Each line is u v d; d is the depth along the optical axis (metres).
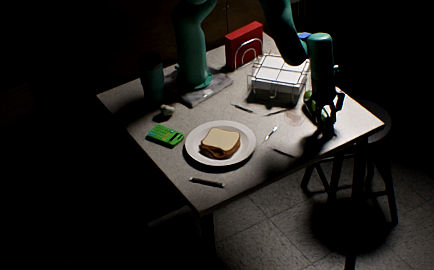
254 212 3.237
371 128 2.454
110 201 3.049
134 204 2.985
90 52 2.617
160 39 2.744
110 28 2.607
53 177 2.830
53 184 2.848
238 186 2.286
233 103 2.598
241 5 2.852
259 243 3.101
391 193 3.044
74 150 2.813
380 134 2.879
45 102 2.631
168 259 3.064
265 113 2.546
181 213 3.259
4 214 2.800
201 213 2.220
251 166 2.350
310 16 3.068
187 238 3.146
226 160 2.361
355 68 3.386
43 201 2.867
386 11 3.290
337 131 2.453
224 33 2.884
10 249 2.908
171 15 2.500
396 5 3.303
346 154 3.234
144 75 2.523
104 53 2.650
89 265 2.465
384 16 3.301
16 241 2.902
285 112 2.544
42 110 2.642
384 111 2.984
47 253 3.022
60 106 2.674
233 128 2.477
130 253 2.498
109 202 3.049
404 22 3.394
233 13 2.853
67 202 2.932
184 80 2.645
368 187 3.308
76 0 2.476
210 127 2.485
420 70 3.649
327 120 2.441
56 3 2.443
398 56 3.501
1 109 2.550
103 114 2.794
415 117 3.657
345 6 3.141
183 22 2.475
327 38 2.312
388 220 3.150
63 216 2.960
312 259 3.017
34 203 2.849
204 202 2.243
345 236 3.099
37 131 2.679
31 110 2.618
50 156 2.770
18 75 2.515
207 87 2.651
